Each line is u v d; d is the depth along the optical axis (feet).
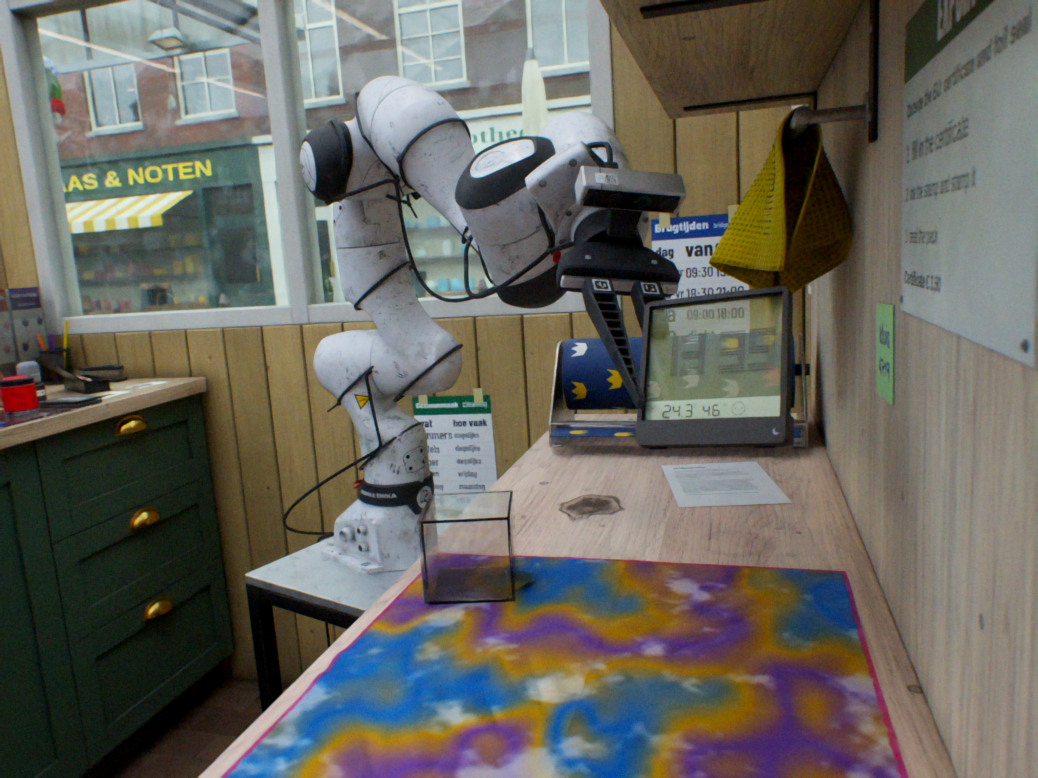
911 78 1.675
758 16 2.425
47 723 5.619
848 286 2.775
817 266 2.812
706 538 2.635
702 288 5.859
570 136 2.613
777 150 2.528
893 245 1.944
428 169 3.141
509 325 6.338
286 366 6.989
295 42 6.713
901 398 1.876
